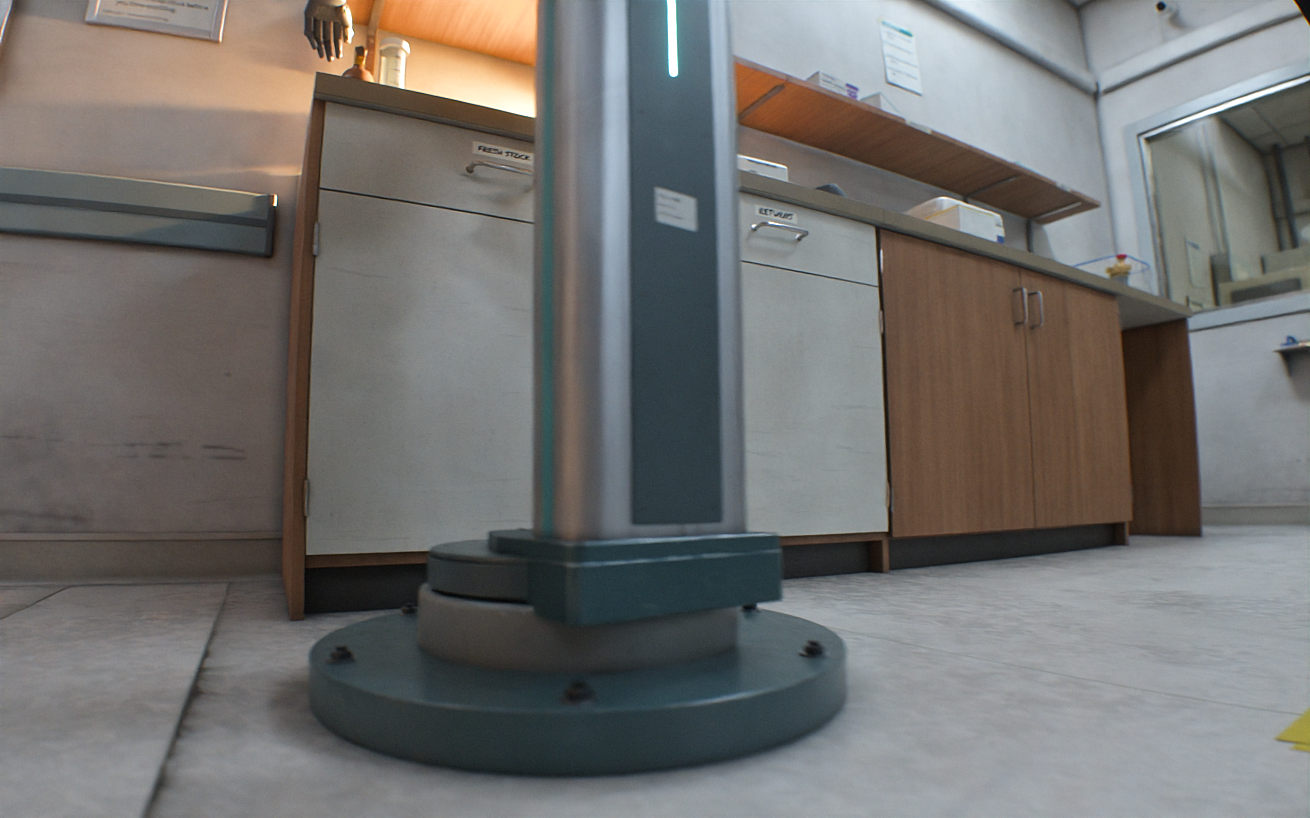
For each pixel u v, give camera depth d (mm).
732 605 611
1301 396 2614
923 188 2682
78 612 1050
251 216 1566
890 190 2590
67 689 624
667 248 617
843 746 514
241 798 414
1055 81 3272
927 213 2249
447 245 1198
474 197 1227
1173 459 2530
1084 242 3237
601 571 539
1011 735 516
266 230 1579
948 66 2846
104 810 380
